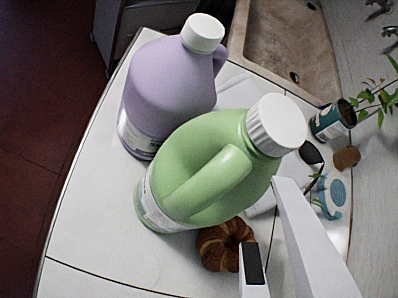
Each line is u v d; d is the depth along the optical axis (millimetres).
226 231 410
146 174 310
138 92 285
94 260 352
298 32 1192
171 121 304
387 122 533
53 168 1226
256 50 1025
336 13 985
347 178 606
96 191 392
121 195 404
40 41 1435
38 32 1451
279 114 160
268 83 612
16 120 1223
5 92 1242
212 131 201
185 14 1237
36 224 1094
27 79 1323
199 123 219
